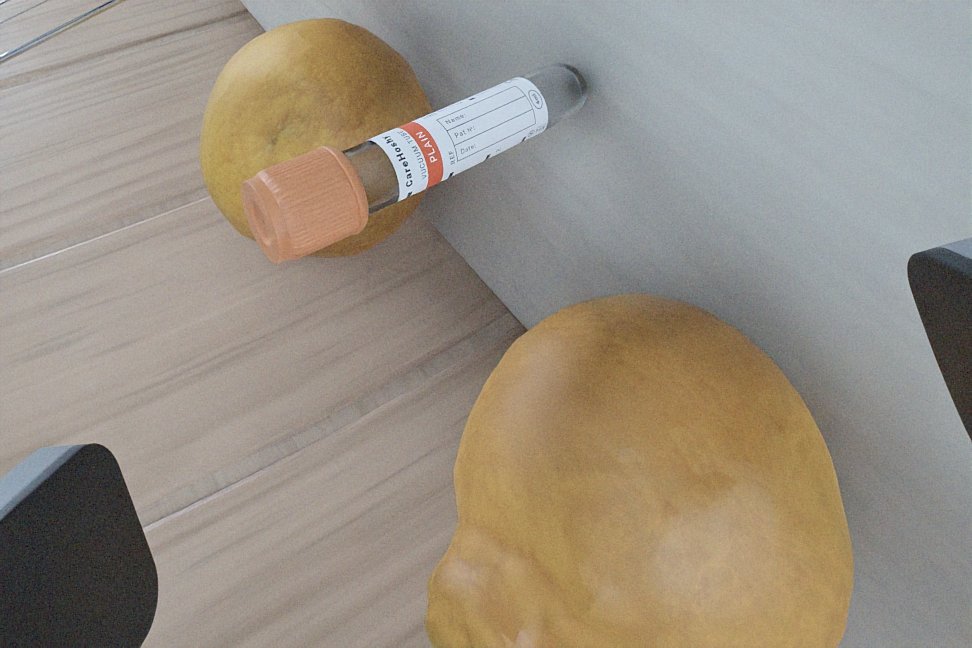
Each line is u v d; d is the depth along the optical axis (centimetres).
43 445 16.6
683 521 8.4
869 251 9.7
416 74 21.3
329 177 11.6
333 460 16.8
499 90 13.9
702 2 11.7
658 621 8.1
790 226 11.0
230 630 13.3
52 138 26.9
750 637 8.0
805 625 8.2
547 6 15.5
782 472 8.7
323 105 17.1
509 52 17.1
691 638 8.1
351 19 24.2
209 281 21.7
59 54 31.6
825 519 8.7
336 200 11.4
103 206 24.1
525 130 13.6
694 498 8.5
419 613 13.6
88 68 30.9
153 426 17.4
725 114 11.8
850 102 9.6
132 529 6.4
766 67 10.8
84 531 5.8
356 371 19.1
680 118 12.8
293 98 17.4
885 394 9.9
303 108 17.3
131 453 16.6
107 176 25.4
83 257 22.2
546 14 15.5
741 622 8.0
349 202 11.5
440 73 20.1
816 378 11.0
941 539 9.7
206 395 18.3
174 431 17.3
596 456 9.4
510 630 8.7
